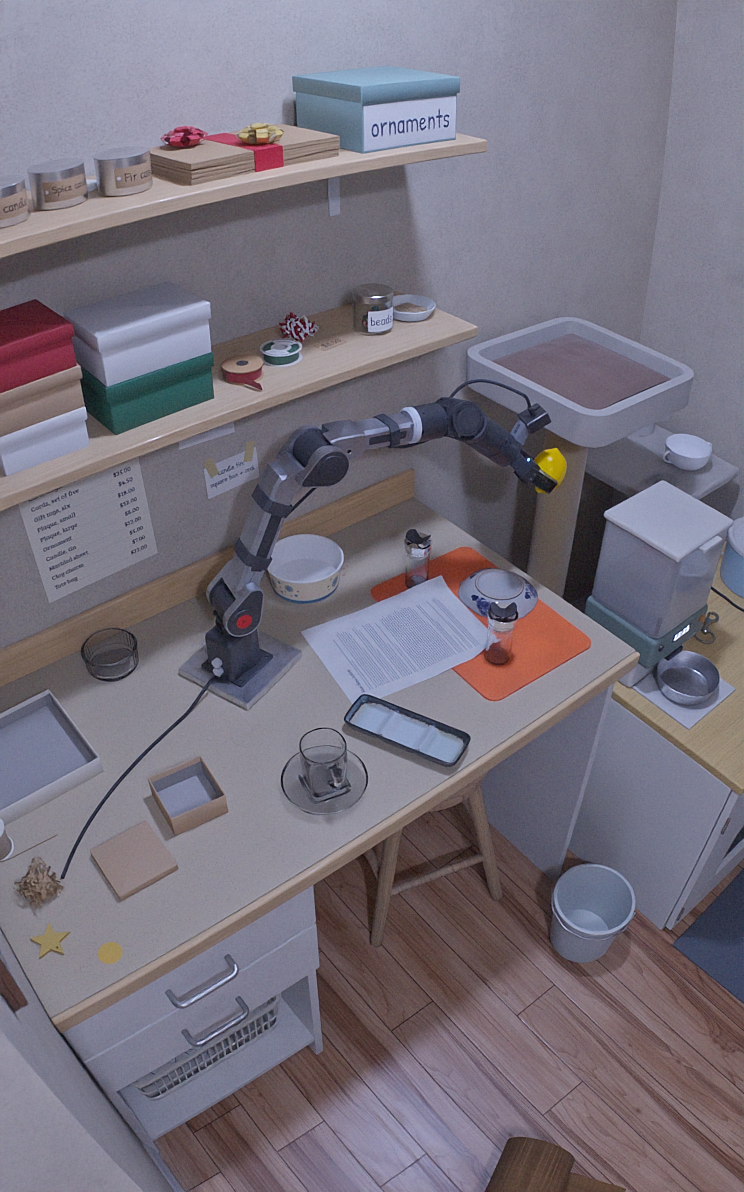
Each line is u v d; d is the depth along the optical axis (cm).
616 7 154.6
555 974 184.5
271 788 133.8
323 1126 159.8
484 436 143.9
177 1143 156.6
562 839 193.1
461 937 193.1
